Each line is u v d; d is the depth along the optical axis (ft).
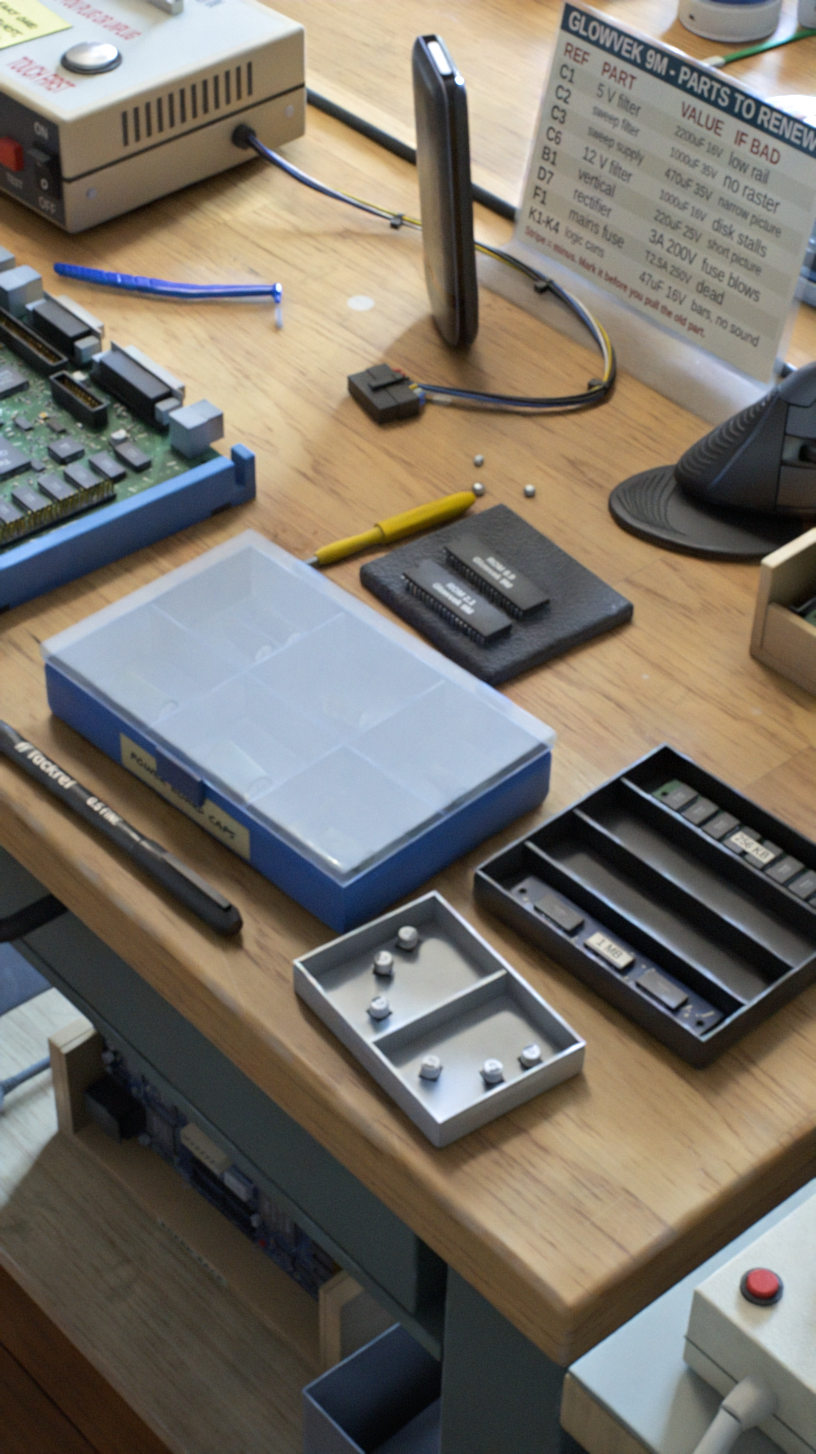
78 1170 4.720
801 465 3.330
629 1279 2.516
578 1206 2.560
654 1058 2.710
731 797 2.962
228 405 3.620
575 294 3.862
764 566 3.123
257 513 3.427
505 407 3.629
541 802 2.999
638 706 3.142
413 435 3.572
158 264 3.905
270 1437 4.298
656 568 3.353
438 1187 2.577
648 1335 2.289
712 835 2.932
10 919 3.217
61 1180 4.702
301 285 3.866
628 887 2.894
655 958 2.798
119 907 2.878
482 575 3.257
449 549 3.297
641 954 2.801
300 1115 2.742
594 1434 2.270
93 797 2.955
